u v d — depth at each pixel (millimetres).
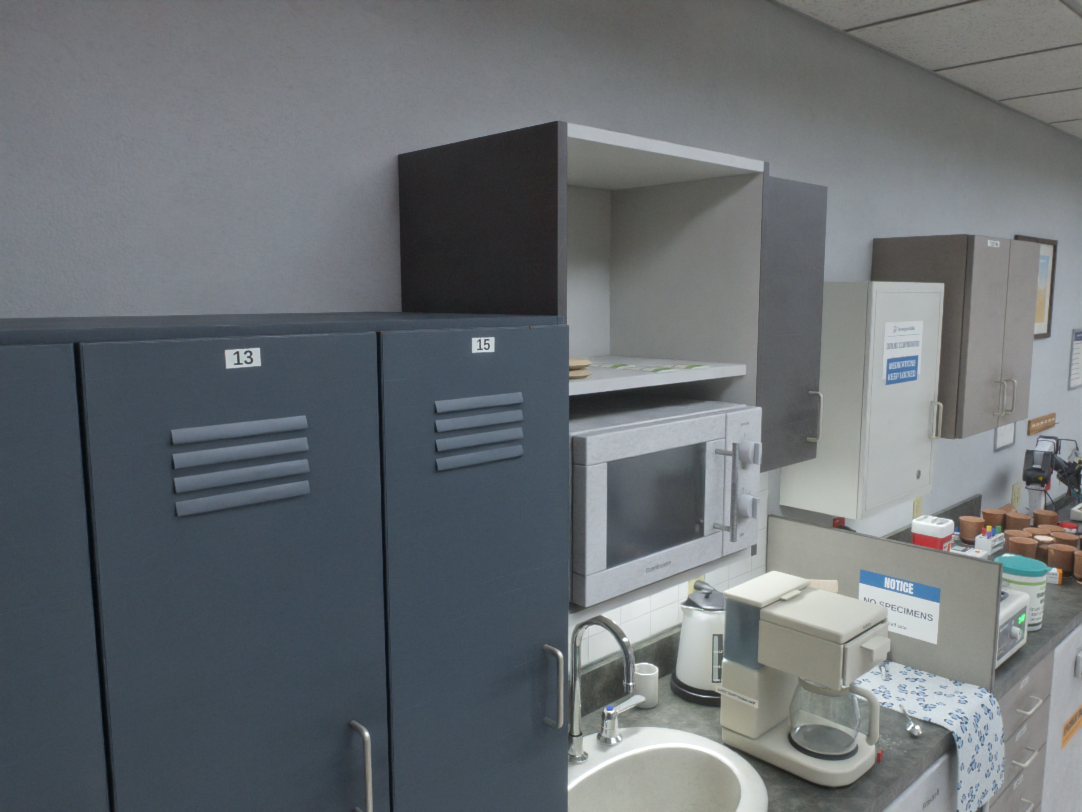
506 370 1015
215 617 792
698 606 1926
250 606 816
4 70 1012
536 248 1182
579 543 1225
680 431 1345
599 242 1730
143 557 741
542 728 1120
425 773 987
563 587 1122
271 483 819
